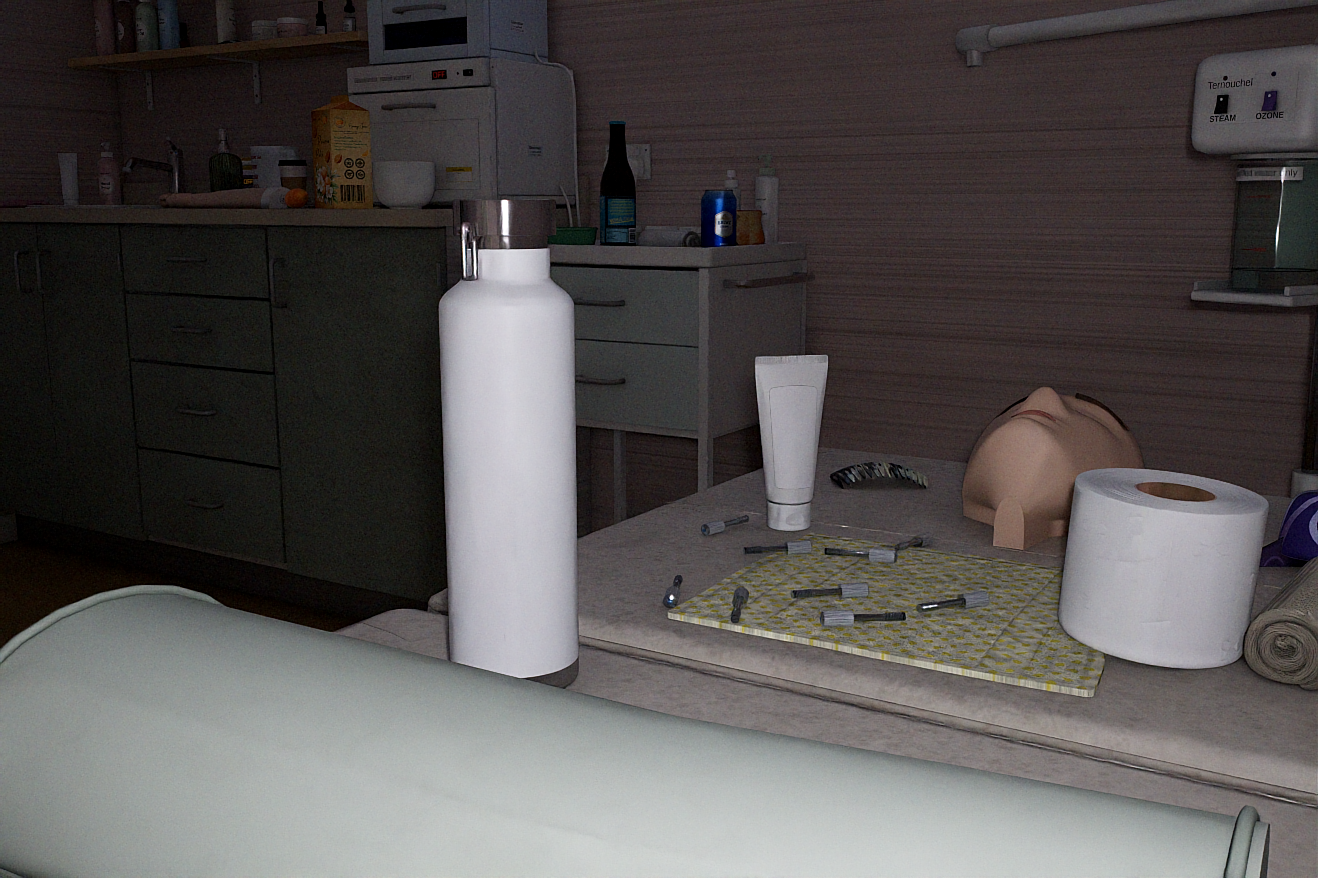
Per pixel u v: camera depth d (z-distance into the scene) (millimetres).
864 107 2460
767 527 1074
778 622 817
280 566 2852
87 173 3564
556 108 2725
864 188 2486
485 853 413
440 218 2416
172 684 513
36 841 488
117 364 3019
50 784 493
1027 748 638
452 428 681
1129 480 793
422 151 2650
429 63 2608
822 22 2477
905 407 2514
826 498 1179
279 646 540
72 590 3024
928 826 386
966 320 2420
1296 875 517
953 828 384
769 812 402
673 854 394
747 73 2579
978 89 2339
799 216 2569
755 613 835
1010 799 400
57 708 516
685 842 397
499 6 2633
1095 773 610
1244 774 625
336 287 2596
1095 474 805
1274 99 1338
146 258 2900
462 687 503
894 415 2529
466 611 695
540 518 683
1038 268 2333
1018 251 2348
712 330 2234
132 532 3093
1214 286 1474
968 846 375
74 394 3128
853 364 2558
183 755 479
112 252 2961
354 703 488
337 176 2579
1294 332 2127
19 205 3302
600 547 1011
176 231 2830
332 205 2588
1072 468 1001
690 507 1144
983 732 690
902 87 2414
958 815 391
